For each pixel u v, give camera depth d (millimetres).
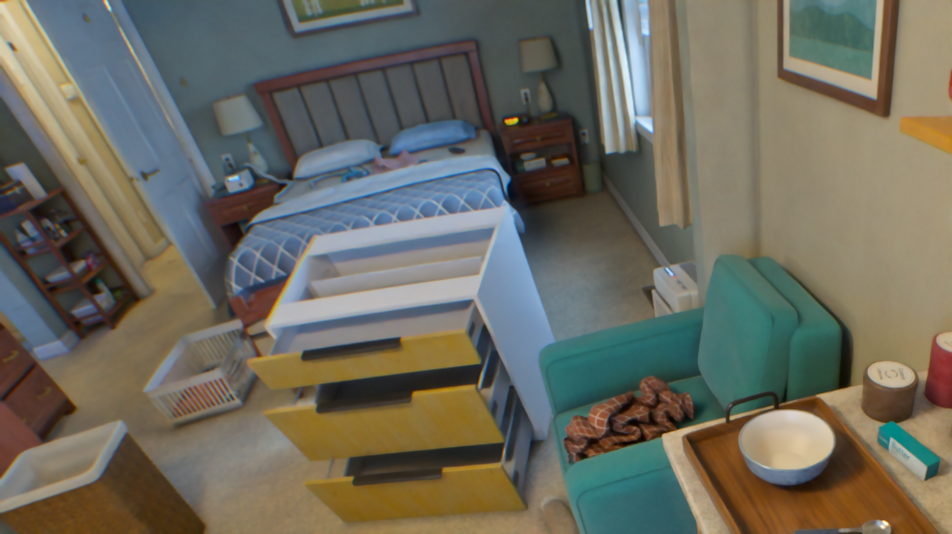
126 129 2866
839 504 959
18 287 3047
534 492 2302
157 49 3040
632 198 3963
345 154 3608
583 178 4630
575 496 1475
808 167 1549
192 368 3104
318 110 3636
